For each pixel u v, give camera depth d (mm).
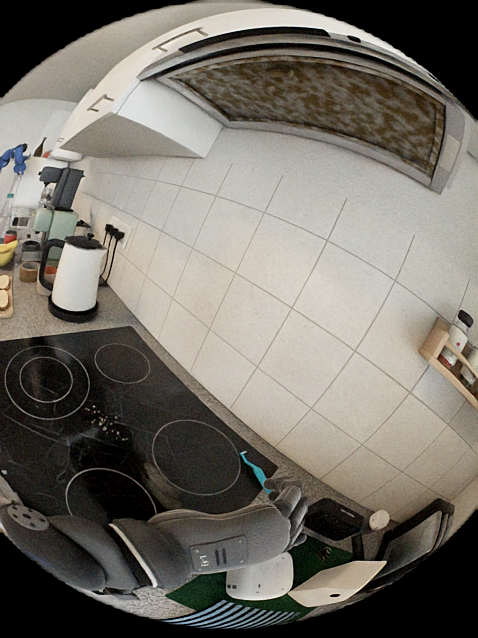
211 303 545
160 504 248
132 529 71
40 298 536
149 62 203
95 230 928
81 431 296
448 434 230
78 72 515
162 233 633
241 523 100
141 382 486
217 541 84
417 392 293
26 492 121
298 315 429
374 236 331
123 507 213
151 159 667
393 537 166
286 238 430
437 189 218
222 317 529
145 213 681
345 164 342
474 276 211
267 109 314
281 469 413
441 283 261
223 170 499
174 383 536
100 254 545
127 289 754
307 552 203
